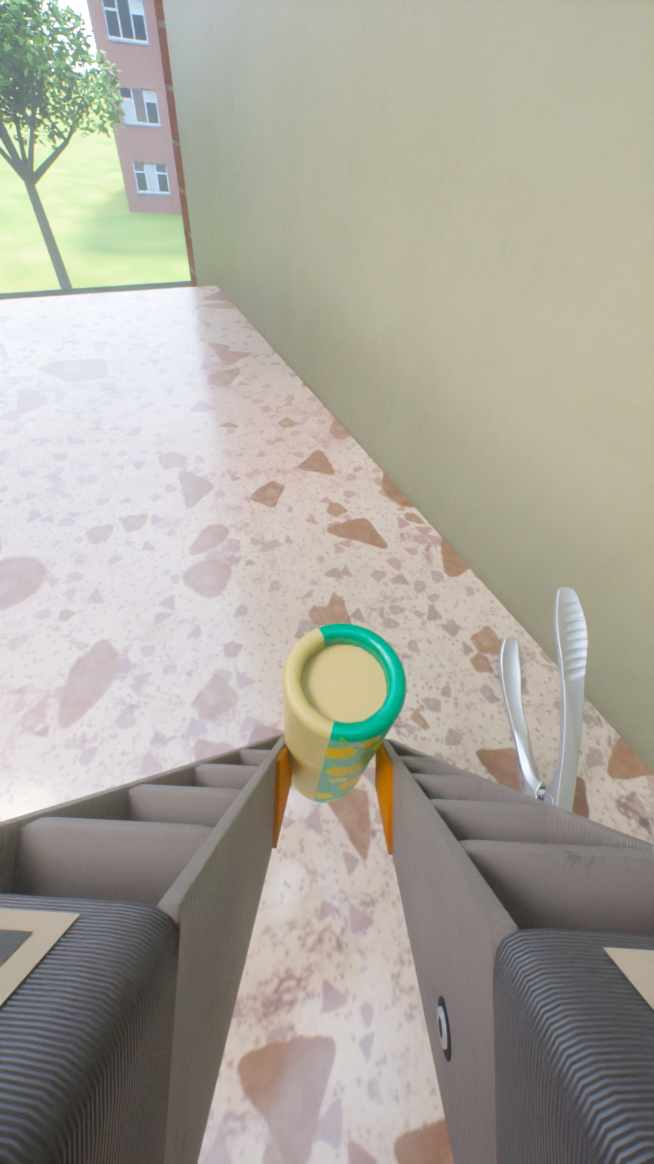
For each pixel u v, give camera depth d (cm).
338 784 10.5
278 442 40.9
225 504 34.7
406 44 33.6
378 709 7.9
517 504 38.2
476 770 23.1
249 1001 16.7
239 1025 16.3
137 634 26.5
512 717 25.0
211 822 6.4
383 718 7.7
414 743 23.8
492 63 28.5
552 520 35.5
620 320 26.6
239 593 29.2
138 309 57.7
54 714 23.0
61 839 5.0
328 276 53.0
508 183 30.0
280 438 41.4
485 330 35.5
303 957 17.7
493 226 32.0
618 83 23.2
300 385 48.4
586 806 22.5
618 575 31.9
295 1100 15.3
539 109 26.9
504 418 36.5
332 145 44.9
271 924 18.3
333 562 31.8
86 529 31.6
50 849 5.0
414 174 36.8
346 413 59.6
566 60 24.9
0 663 24.5
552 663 27.9
